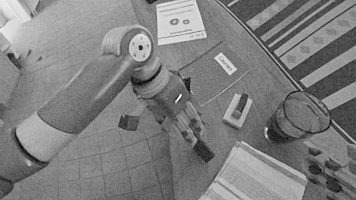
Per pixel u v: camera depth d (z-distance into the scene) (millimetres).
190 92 394
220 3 1444
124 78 204
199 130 181
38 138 177
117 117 1273
